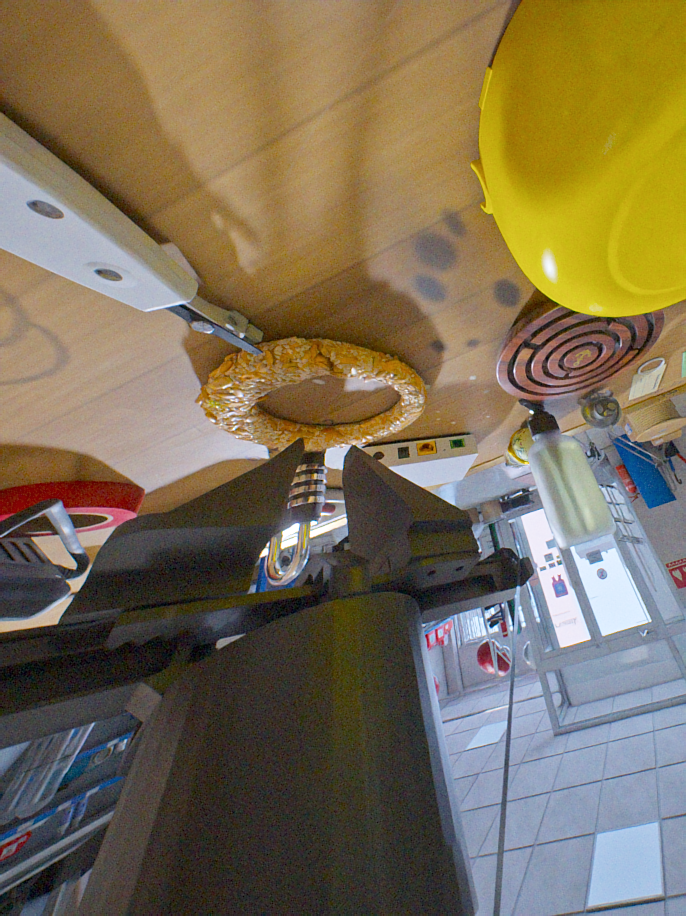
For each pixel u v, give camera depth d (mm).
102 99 70
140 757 54
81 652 61
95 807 2550
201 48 68
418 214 113
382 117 87
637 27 52
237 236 102
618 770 3038
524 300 168
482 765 3818
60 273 83
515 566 142
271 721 54
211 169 86
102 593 64
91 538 262
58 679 59
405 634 77
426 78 83
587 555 4763
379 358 163
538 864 2402
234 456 217
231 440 199
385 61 78
